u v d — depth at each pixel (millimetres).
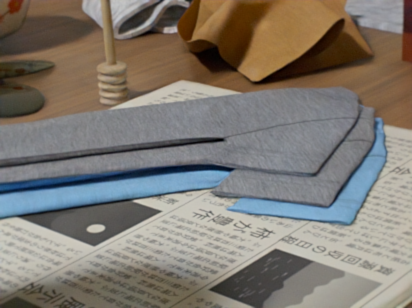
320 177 557
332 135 606
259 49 757
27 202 548
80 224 535
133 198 561
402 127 642
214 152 586
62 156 596
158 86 740
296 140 602
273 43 752
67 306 459
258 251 497
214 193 554
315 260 486
